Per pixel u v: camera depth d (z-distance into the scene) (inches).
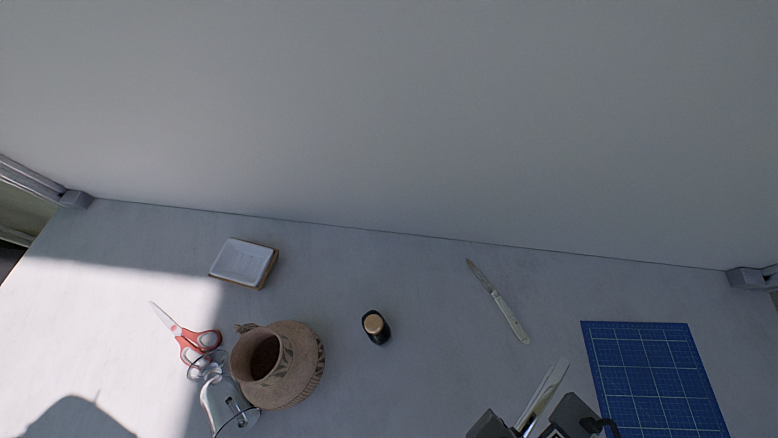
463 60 12.08
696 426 21.40
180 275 27.08
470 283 26.38
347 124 16.28
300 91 14.65
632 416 21.73
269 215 29.02
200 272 27.18
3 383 23.38
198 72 14.44
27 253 28.26
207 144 19.73
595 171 17.02
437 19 10.81
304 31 11.88
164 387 23.09
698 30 10.02
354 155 18.68
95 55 14.35
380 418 21.99
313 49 12.53
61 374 23.60
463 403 22.34
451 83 13.11
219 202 27.84
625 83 12.04
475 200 21.53
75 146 22.22
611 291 25.89
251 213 29.17
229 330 24.90
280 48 12.70
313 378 20.05
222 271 25.80
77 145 22.05
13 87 17.22
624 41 10.63
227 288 26.49
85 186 28.66
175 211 30.07
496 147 16.34
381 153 18.14
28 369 23.80
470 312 25.27
